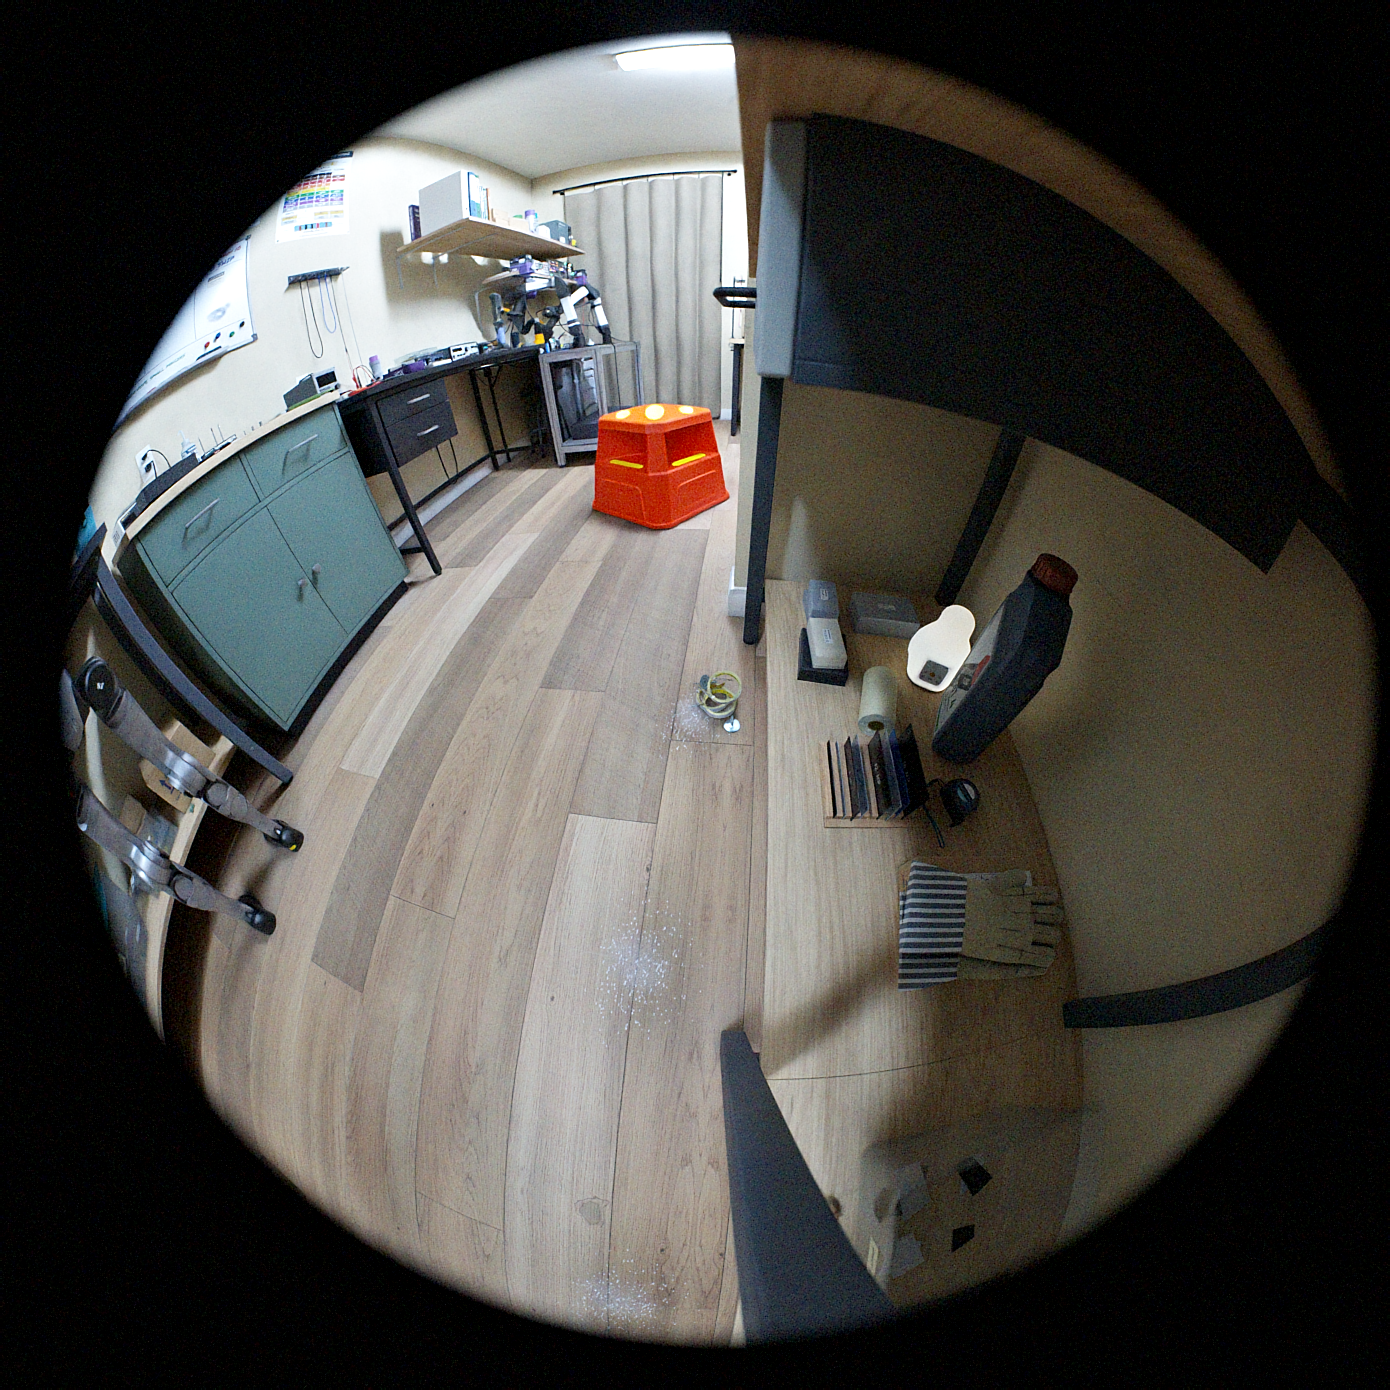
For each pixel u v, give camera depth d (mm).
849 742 575
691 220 1590
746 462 793
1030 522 605
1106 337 85
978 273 87
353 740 810
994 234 69
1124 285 58
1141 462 127
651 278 2003
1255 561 130
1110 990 292
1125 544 379
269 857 551
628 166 1202
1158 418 103
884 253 91
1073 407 121
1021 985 357
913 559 947
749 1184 92
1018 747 652
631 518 1527
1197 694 268
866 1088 300
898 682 720
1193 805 255
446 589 1258
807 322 122
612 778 793
